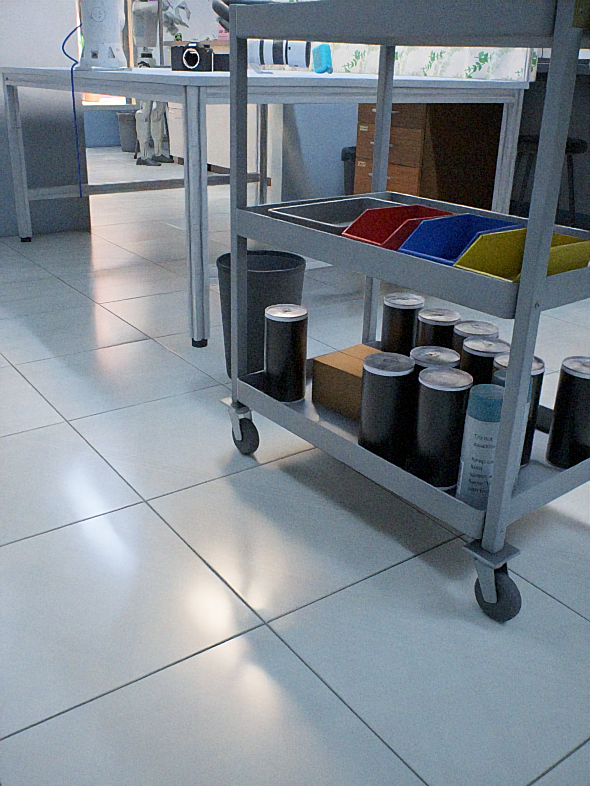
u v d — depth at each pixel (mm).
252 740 918
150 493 1438
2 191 3352
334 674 1023
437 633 1102
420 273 1072
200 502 1414
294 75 2328
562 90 851
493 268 1122
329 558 1264
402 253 1092
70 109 3403
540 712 968
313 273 2961
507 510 1081
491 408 1102
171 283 2776
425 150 3426
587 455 1280
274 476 1509
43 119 3349
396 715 960
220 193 4666
